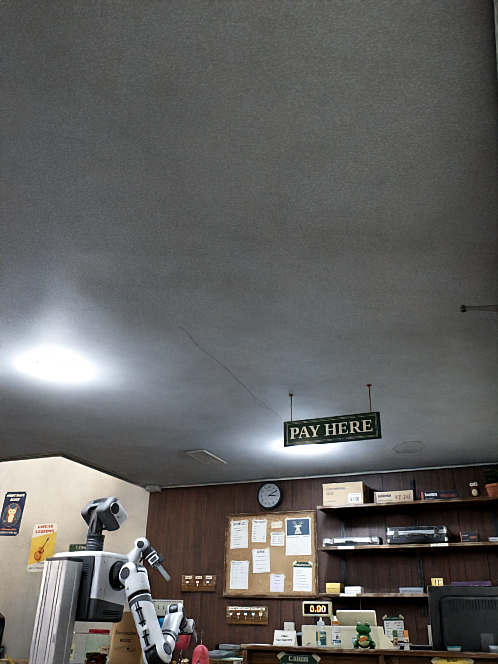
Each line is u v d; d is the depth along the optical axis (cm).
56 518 529.1
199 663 267.4
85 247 181.0
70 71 122.6
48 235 175.7
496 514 388.3
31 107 131.5
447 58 117.6
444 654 202.0
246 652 229.0
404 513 412.0
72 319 224.6
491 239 172.1
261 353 248.5
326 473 440.6
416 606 383.5
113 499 254.7
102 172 150.4
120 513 254.9
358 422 271.3
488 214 161.7
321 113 131.3
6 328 233.0
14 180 153.8
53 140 140.6
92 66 121.4
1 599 514.8
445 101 127.3
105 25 112.8
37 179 153.3
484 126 133.3
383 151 141.4
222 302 210.0
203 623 434.6
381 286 197.5
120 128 136.7
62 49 117.8
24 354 255.6
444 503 383.9
